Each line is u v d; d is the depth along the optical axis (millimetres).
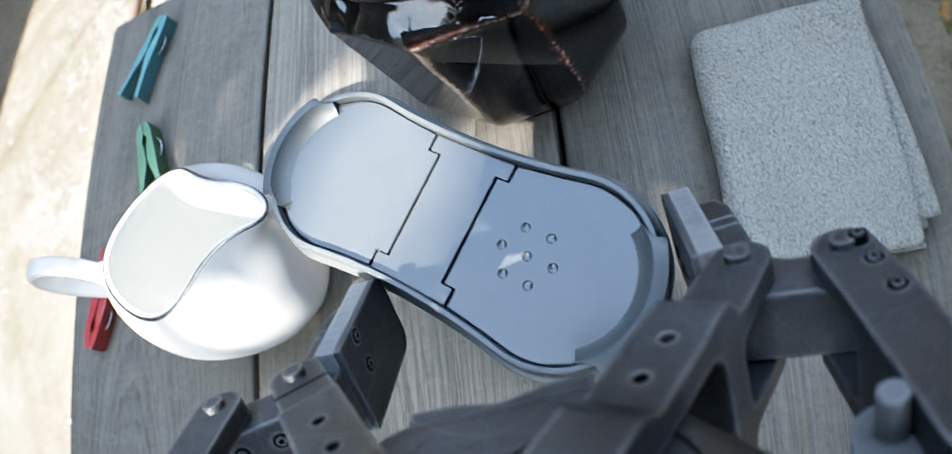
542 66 232
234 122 364
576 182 157
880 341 78
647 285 140
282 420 108
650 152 262
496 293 157
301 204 189
